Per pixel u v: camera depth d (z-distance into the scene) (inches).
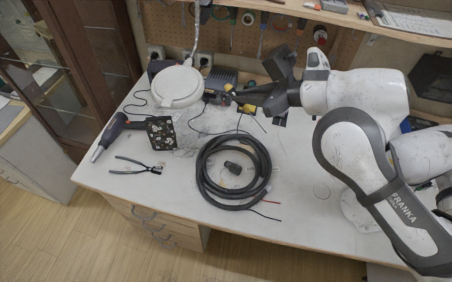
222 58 41.43
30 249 52.88
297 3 23.93
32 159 46.97
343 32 28.88
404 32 21.14
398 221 10.23
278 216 27.86
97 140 34.36
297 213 28.09
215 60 42.15
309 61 16.34
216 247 56.07
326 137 11.96
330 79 14.98
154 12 35.69
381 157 10.58
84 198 62.59
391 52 31.58
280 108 17.90
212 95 37.84
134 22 39.49
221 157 33.07
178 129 36.05
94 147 33.53
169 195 29.30
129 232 57.46
